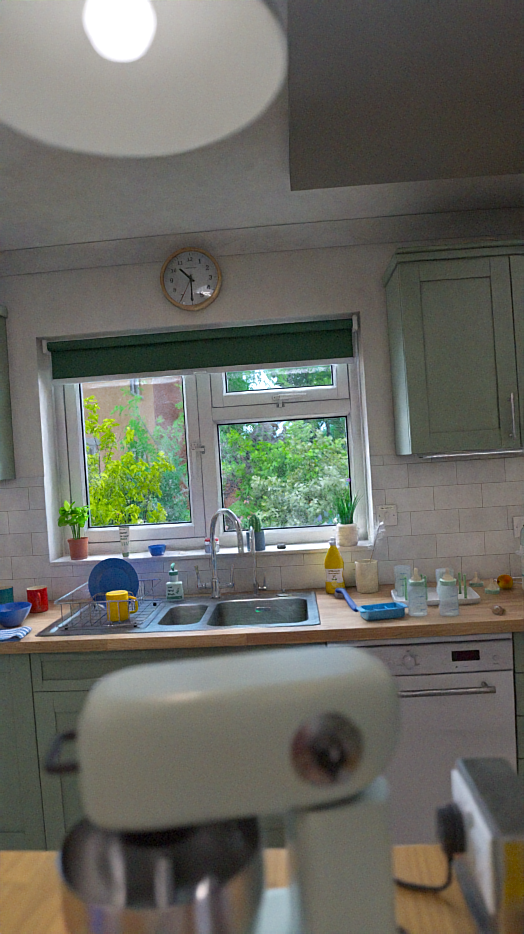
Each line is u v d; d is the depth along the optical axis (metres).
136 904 0.635
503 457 2.459
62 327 2.571
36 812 2.015
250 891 0.523
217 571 2.540
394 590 2.306
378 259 2.484
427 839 1.924
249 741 0.524
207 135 0.657
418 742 1.920
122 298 2.553
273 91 0.576
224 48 0.591
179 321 2.540
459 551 2.476
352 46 1.277
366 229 2.460
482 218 2.422
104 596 2.293
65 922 0.517
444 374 2.168
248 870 0.522
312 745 0.528
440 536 2.480
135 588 2.279
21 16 0.542
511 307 2.141
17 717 2.013
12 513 2.592
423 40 1.268
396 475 2.487
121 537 2.590
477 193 2.223
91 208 2.155
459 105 1.526
